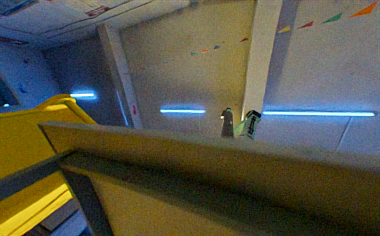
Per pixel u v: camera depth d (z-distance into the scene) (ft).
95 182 1.161
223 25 6.268
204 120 8.600
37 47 11.826
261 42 5.215
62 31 8.723
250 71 5.704
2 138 2.890
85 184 1.144
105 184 1.097
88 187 1.170
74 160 0.929
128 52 8.983
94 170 0.793
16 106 11.535
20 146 2.946
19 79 11.664
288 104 6.429
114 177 0.714
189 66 7.630
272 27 4.953
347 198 0.407
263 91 5.797
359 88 5.429
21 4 6.154
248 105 6.257
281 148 0.449
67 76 12.745
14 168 2.708
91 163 0.869
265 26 5.014
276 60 5.982
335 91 5.681
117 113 12.011
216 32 6.477
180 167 0.652
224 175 0.557
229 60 6.690
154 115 10.261
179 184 0.619
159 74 8.652
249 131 1.729
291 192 0.466
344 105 5.750
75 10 6.519
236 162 0.508
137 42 8.420
